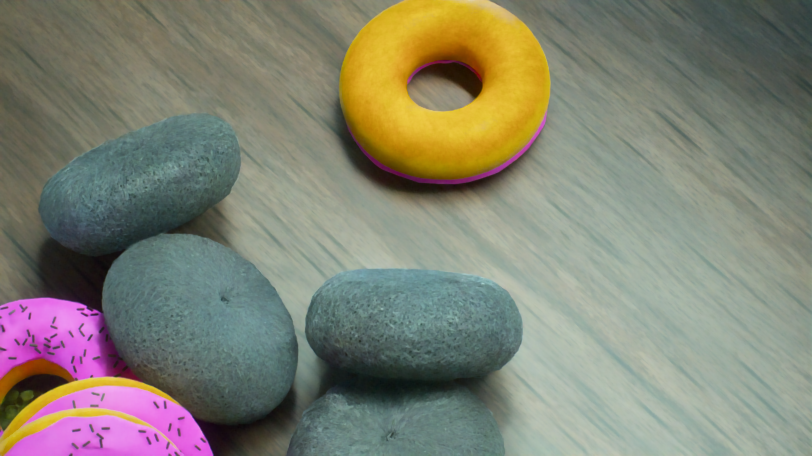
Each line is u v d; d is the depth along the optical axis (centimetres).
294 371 109.6
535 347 112.9
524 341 113.0
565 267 115.1
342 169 118.4
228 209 117.5
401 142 115.4
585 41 121.9
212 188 115.6
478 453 104.1
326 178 118.2
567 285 114.5
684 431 110.3
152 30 123.3
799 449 109.6
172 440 103.7
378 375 105.6
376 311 104.4
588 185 117.4
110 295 107.0
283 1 123.9
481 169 116.0
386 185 117.9
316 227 116.7
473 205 117.1
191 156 109.7
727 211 116.3
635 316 113.5
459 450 103.9
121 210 108.8
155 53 122.5
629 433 110.3
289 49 122.3
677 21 122.4
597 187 117.3
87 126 120.3
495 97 116.1
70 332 108.4
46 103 121.2
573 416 110.9
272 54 122.2
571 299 114.1
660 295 114.1
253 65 121.9
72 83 121.8
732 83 120.2
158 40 122.9
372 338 104.4
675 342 112.7
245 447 110.7
